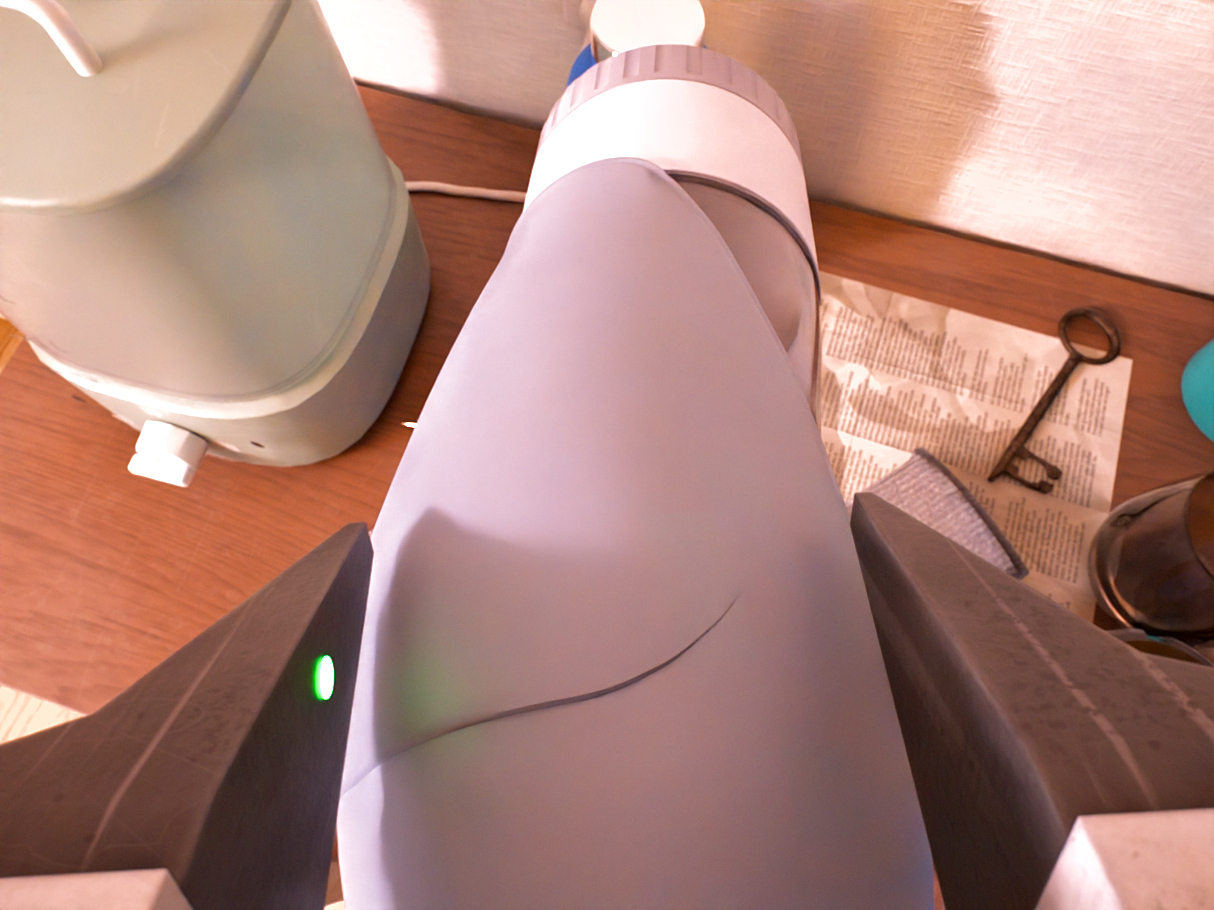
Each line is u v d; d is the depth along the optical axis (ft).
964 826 0.300
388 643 0.397
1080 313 1.804
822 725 0.359
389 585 0.420
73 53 0.990
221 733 0.275
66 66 1.023
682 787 0.329
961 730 0.297
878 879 0.347
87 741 0.275
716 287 0.536
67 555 1.663
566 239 0.576
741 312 0.528
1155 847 0.216
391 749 0.370
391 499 0.477
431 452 0.467
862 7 1.535
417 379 1.793
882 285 1.863
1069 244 1.881
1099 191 1.730
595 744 0.336
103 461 1.734
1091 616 1.594
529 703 0.346
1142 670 0.278
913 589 0.338
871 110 1.729
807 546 0.411
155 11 1.058
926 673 0.329
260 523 1.682
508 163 1.997
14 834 0.243
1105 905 0.213
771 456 0.440
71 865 0.235
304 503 1.696
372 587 0.437
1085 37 1.456
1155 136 1.580
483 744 0.348
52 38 1.036
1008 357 1.794
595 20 1.205
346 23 1.976
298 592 0.356
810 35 1.620
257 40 1.073
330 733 0.350
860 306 1.843
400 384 1.790
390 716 0.376
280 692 0.302
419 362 1.808
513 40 1.863
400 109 2.061
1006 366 1.786
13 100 1.009
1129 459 1.708
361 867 0.375
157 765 0.263
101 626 1.611
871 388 1.771
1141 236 1.798
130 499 1.703
